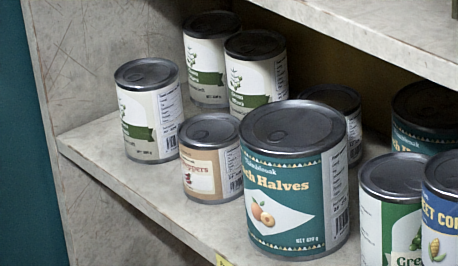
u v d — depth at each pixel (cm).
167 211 112.2
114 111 131.6
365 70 121.1
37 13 120.3
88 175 132.6
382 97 120.4
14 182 131.4
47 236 137.4
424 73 72.6
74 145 125.3
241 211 111.2
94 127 128.5
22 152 130.6
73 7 122.9
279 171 98.5
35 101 129.2
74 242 134.9
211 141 110.3
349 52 122.2
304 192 99.4
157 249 144.0
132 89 116.0
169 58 134.0
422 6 77.9
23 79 127.2
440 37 73.4
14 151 129.9
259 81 121.3
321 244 102.7
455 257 83.1
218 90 128.9
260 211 102.1
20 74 126.7
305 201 99.9
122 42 128.8
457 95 104.5
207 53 126.6
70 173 130.8
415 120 101.1
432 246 84.2
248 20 135.8
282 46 121.2
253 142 100.0
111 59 128.6
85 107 128.8
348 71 123.5
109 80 129.5
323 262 102.8
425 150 100.7
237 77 121.9
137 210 139.4
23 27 124.7
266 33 125.2
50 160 130.8
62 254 139.9
